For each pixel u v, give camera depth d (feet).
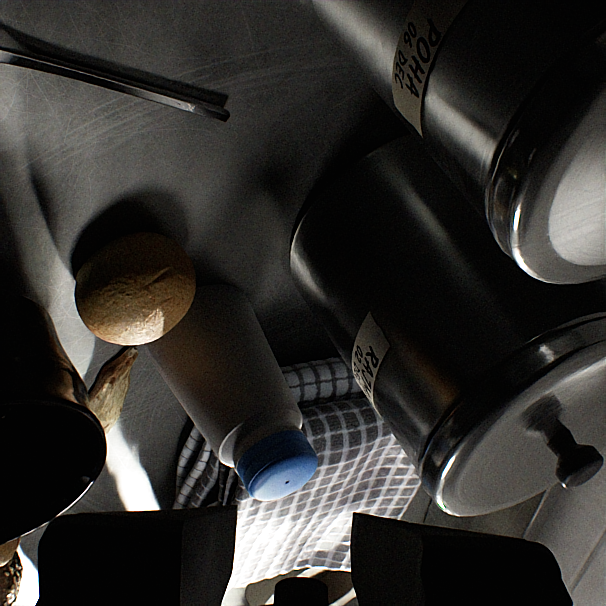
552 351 1.586
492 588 0.708
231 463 1.845
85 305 1.709
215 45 1.554
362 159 1.854
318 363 2.196
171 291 1.717
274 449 1.761
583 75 1.142
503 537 0.746
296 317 2.127
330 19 1.515
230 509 0.903
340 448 2.111
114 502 2.303
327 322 1.893
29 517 1.731
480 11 1.248
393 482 2.298
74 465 1.722
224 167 1.743
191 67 1.563
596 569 2.563
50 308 1.787
